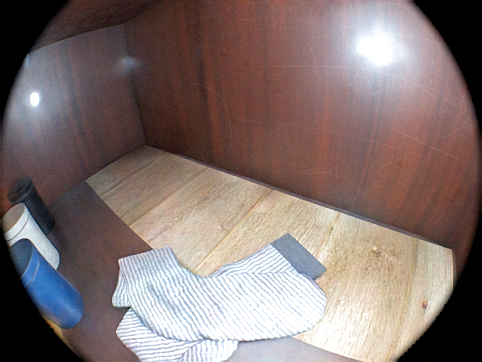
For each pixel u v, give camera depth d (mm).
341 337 165
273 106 321
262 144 372
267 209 353
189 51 354
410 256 229
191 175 453
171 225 335
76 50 342
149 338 170
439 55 136
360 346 149
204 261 276
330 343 162
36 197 283
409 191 245
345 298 206
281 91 300
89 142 462
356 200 312
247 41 284
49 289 144
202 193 400
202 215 352
